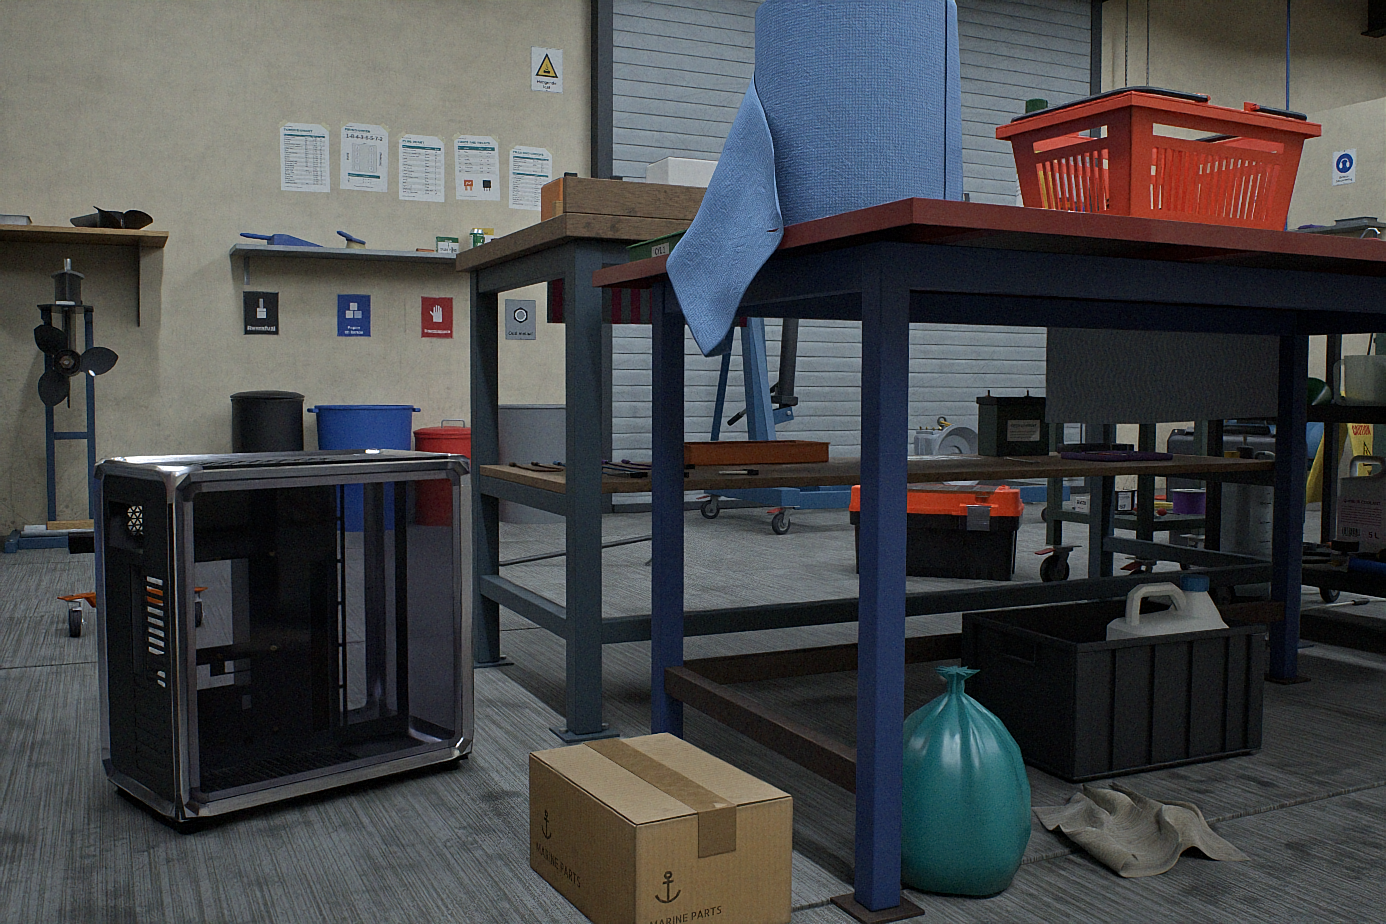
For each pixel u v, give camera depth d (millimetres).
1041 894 1490
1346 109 6801
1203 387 2677
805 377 6500
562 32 5930
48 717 2259
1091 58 7205
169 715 1666
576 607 2149
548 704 2395
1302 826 1715
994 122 6938
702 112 6171
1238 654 2034
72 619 2969
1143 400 2604
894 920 1415
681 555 1963
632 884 1316
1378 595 2867
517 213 5883
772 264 1616
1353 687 2526
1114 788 1820
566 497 2176
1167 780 1927
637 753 1558
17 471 5034
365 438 5212
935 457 3062
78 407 5121
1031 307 2240
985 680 2116
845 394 6609
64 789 1853
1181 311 2399
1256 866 1571
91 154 5090
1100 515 3469
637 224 2133
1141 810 1708
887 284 1389
